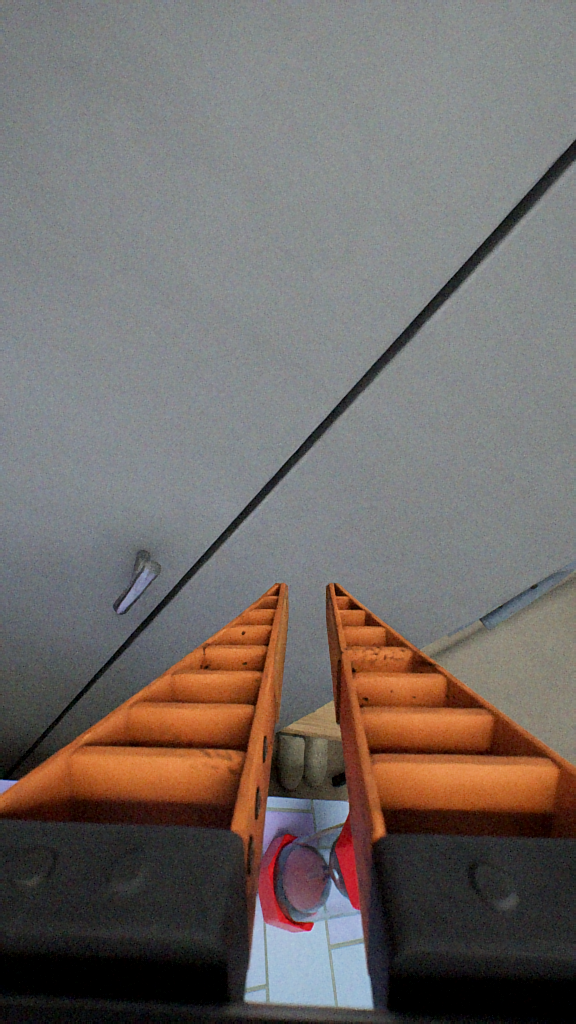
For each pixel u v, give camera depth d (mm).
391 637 110
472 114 155
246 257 180
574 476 296
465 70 147
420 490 290
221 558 318
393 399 237
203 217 168
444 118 155
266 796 80
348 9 134
